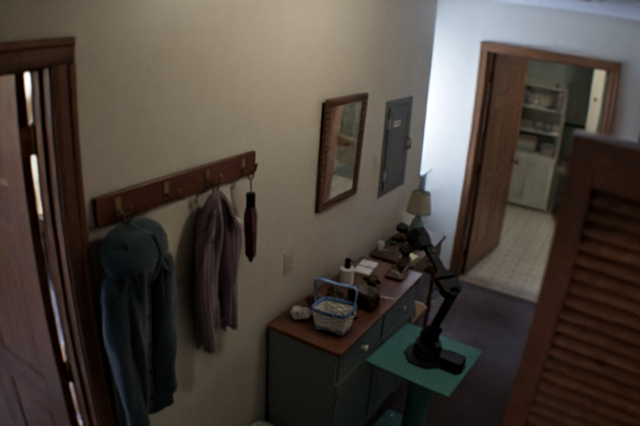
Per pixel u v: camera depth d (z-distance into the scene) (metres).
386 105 3.001
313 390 2.360
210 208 1.800
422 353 2.366
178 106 1.654
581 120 6.238
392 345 2.507
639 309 0.864
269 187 2.203
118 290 1.457
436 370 2.327
